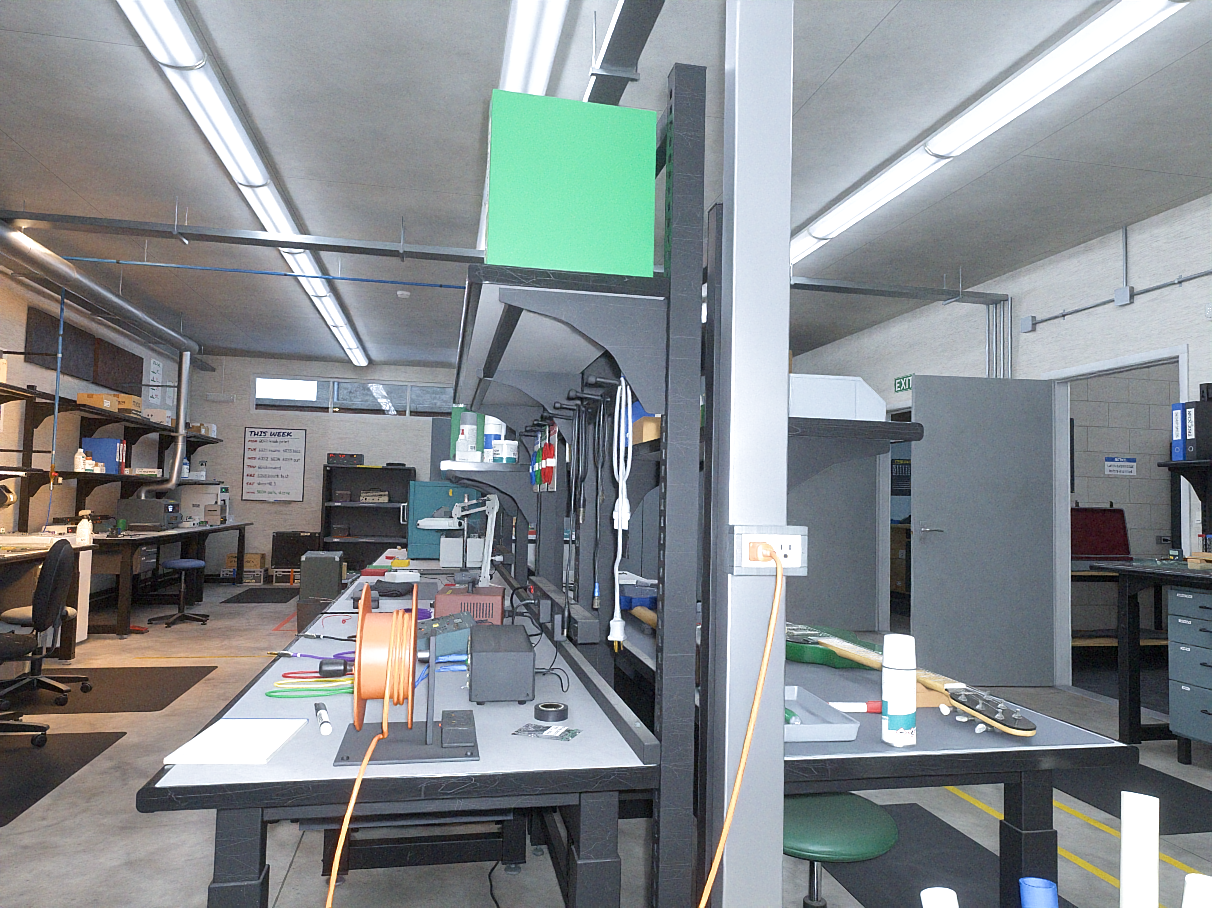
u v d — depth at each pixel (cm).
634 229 127.0
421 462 1068.8
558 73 324.6
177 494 976.4
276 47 310.7
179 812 287.0
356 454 992.2
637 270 126.8
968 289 626.9
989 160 395.7
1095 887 246.9
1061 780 343.1
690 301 120.1
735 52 117.2
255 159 404.5
